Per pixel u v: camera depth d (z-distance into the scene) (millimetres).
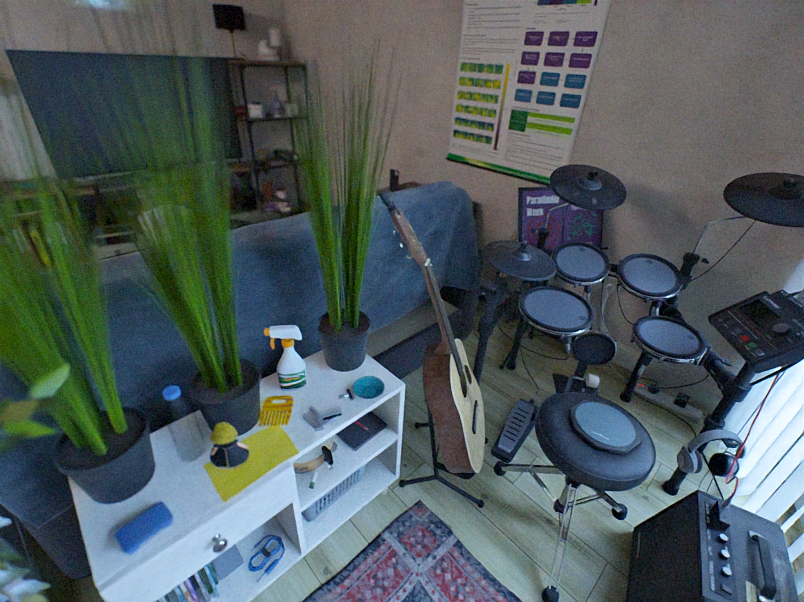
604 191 1569
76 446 847
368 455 1292
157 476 953
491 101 2319
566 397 1320
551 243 1943
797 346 1086
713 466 1441
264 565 1209
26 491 984
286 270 1319
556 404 1290
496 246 1403
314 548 1370
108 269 1043
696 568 1082
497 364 2229
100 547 817
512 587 1296
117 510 881
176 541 835
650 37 1698
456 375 1357
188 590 1052
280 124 3813
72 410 593
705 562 1077
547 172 2214
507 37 2130
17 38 2475
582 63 1911
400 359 1943
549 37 1979
